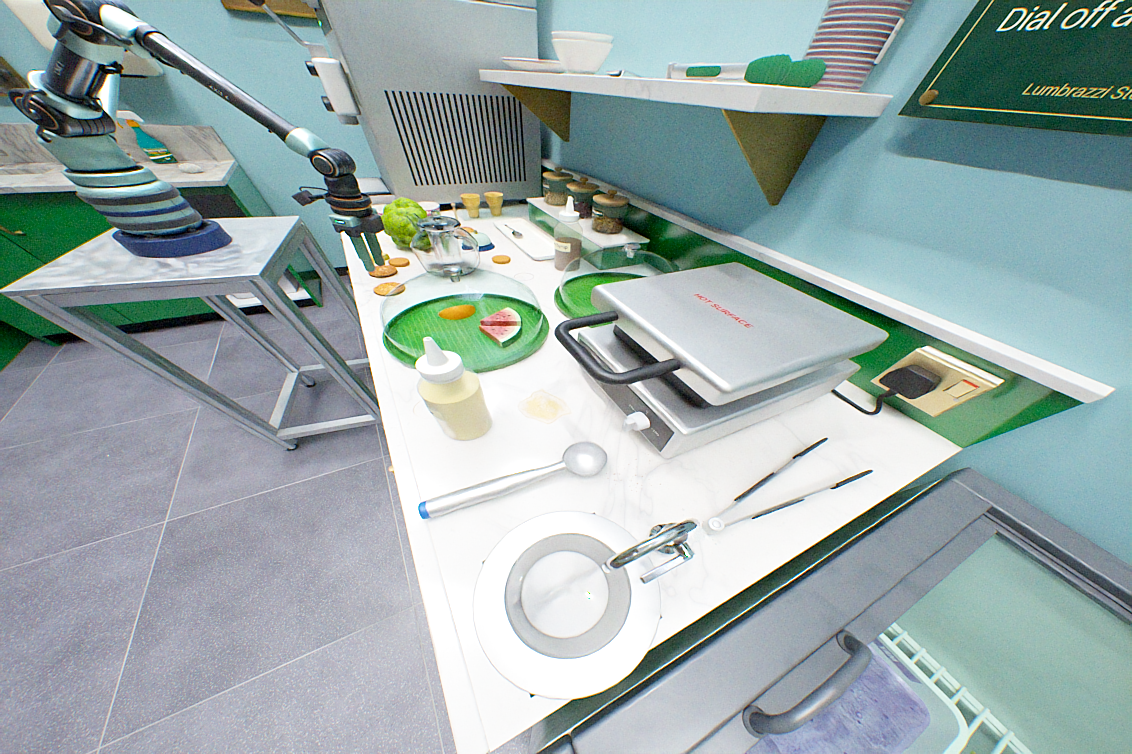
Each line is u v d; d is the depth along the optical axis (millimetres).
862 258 492
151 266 705
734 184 615
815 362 329
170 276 678
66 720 731
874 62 378
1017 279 375
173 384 873
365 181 1163
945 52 341
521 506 367
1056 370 366
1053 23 287
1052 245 347
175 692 772
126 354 776
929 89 360
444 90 875
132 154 1512
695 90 382
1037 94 307
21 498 1080
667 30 608
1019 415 402
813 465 429
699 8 547
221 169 1505
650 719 261
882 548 371
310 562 987
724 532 358
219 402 969
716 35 541
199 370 1558
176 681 786
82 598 894
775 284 448
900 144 412
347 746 725
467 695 254
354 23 729
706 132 621
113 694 764
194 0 1287
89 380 1475
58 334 1626
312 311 1976
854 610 325
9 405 1351
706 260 714
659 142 722
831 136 467
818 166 493
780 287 442
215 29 1355
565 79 570
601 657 272
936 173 396
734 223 646
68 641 828
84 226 1336
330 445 1292
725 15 519
